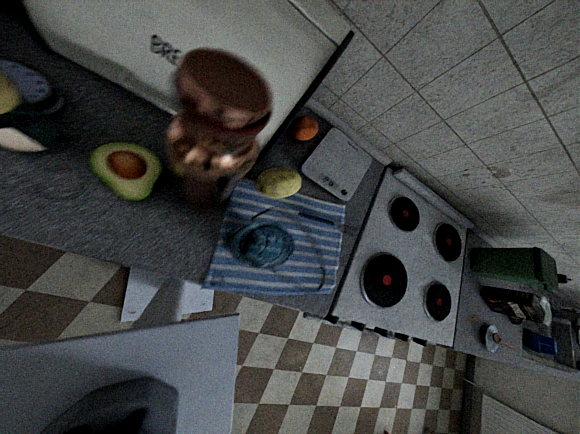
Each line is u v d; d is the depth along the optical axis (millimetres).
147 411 233
